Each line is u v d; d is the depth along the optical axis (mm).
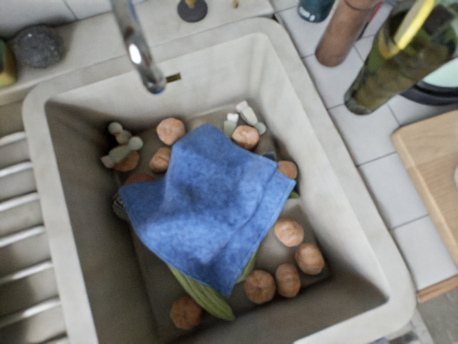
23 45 377
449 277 343
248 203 446
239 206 447
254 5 430
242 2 431
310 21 429
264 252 522
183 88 486
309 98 390
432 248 351
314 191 455
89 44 412
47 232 344
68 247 339
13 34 412
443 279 342
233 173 477
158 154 515
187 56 413
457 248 332
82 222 377
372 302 342
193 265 431
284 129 490
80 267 335
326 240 483
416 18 238
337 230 420
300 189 522
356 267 401
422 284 340
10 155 395
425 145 364
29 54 376
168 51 409
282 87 431
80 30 418
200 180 467
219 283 470
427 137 367
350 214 360
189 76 460
